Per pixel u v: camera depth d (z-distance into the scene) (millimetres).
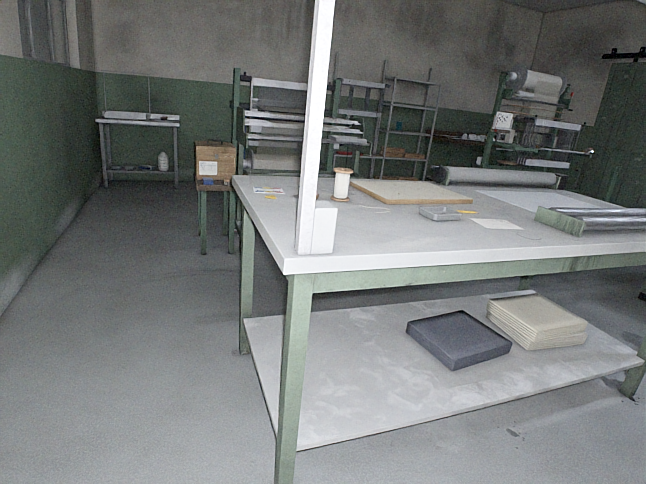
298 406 1065
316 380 1414
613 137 5025
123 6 4220
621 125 4925
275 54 4954
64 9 3424
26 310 1994
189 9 4449
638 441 1530
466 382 1479
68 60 3583
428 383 1455
